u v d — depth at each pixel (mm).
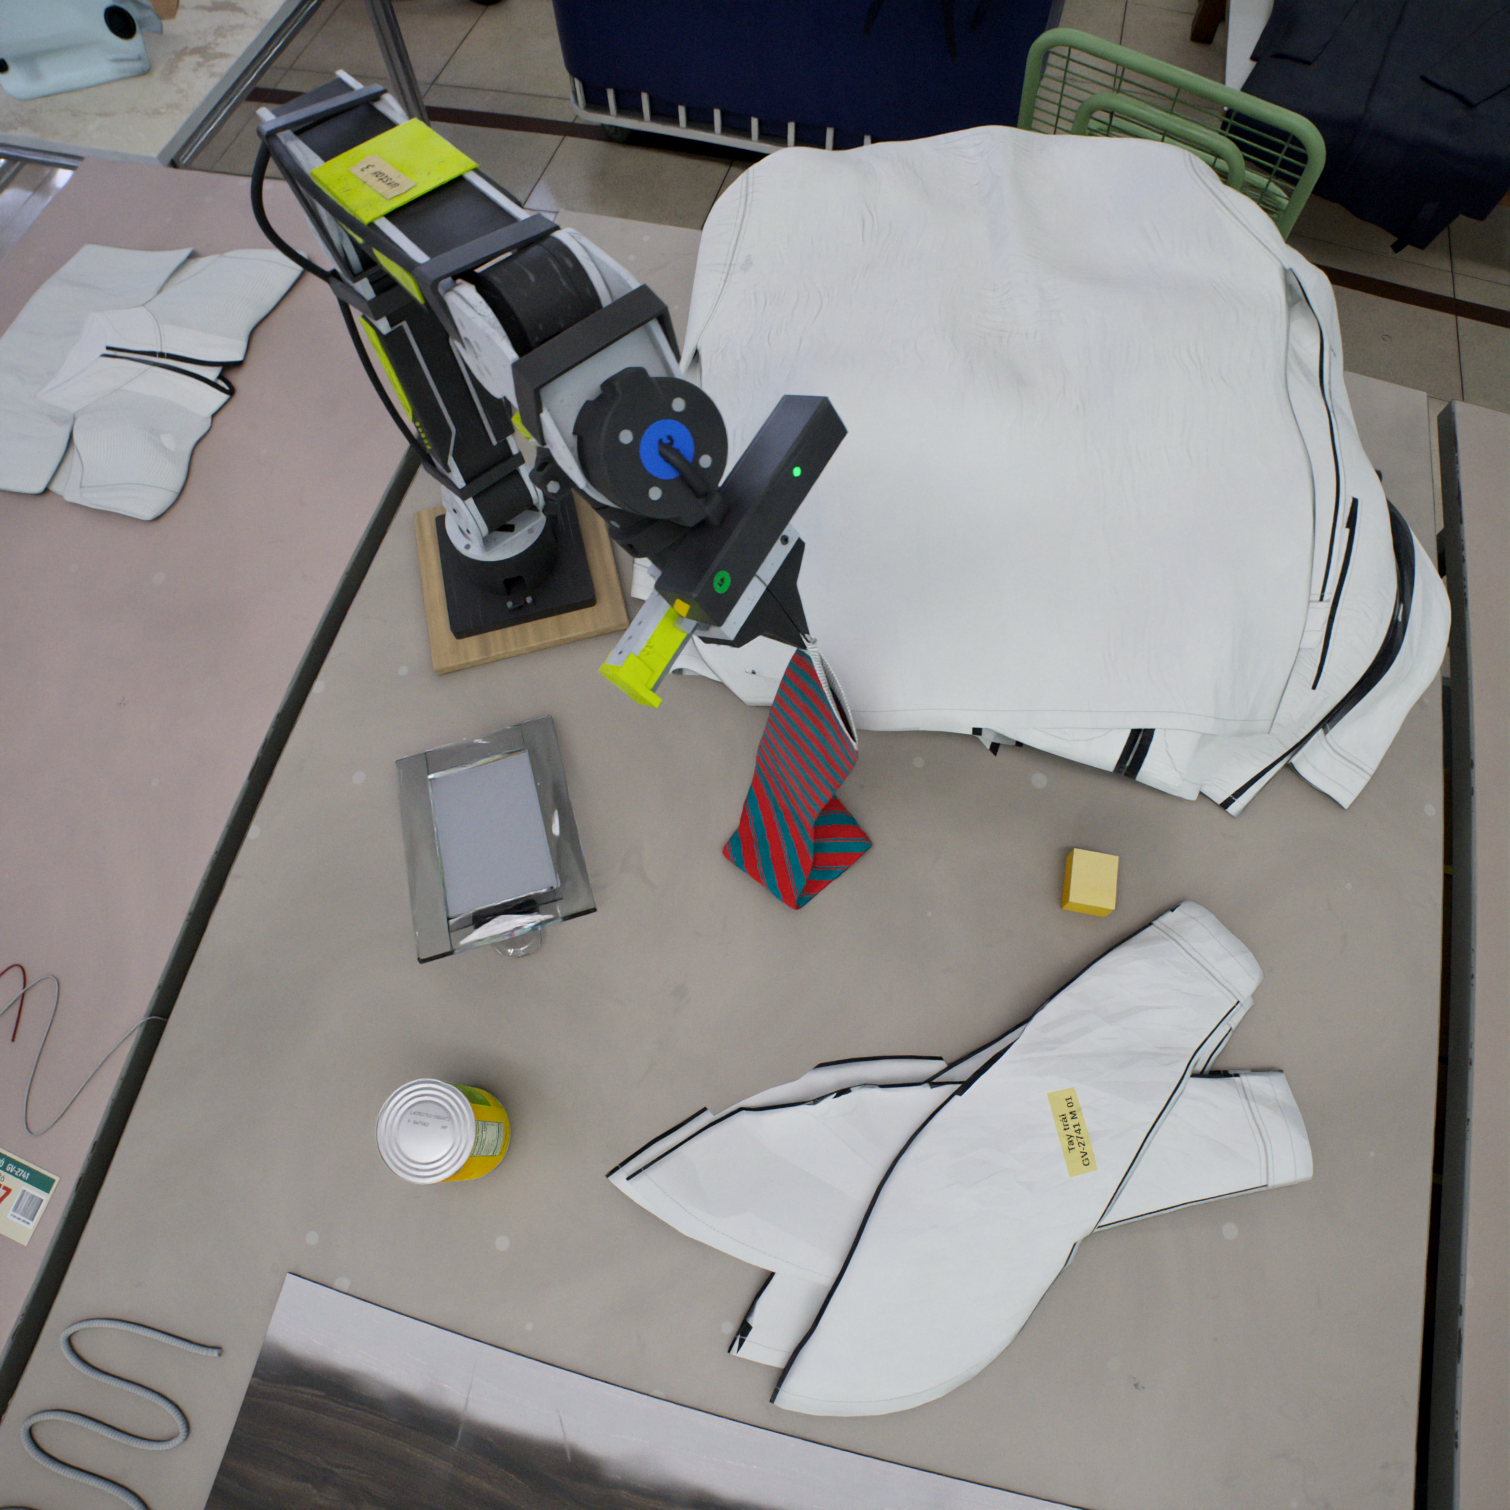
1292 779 872
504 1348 705
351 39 2722
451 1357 700
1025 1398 690
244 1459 670
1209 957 789
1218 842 851
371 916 830
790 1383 684
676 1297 720
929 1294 688
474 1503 662
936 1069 782
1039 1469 671
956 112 2028
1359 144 1884
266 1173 751
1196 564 736
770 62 2054
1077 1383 693
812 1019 798
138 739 893
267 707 904
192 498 997
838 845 845
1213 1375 692
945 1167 712
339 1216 739
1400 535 826
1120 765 751
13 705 908
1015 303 808
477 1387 692
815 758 716
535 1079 781
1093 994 770
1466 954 819
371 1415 683
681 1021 798
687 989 808
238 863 847
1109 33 2711
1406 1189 739
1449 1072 800
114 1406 684
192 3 1586
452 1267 727
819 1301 707
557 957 817
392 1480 667
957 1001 803
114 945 819
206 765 882
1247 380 747
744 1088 778
